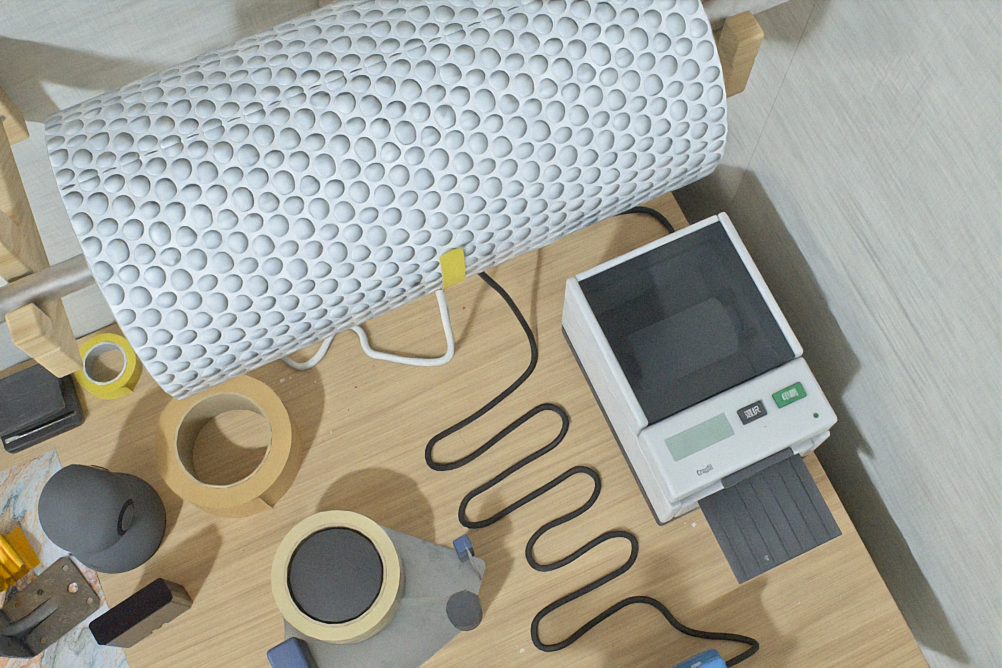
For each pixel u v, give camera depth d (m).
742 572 0.847
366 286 0.528
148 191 0.483
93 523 0.817
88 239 0.479
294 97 0.495
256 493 0.890
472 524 0.924
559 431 0.954
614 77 0.513
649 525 0.928
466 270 0.560
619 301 0.862
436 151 0.502
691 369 0.845
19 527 0.929
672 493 0.822
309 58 0.503
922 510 0.922
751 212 1.013
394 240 0.514
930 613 0.992
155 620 0.869
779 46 0.829
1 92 0.649
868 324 0.878
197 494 0.890
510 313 0.988
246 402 0.931
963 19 0.608
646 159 0.542
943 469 0.855
